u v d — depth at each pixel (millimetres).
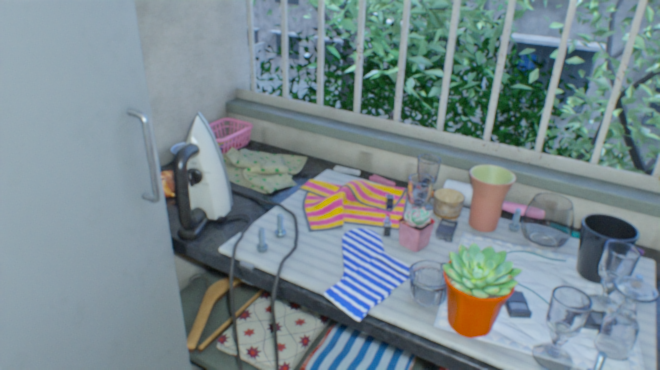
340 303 818
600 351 669
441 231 996
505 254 750
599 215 887
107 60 746
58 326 792
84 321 835
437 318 788
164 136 1275
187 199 949
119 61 765
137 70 798
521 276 889
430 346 755
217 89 1404
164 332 1023
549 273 899
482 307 706
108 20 730
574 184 1027
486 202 979
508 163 1109
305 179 1239
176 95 1275
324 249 952
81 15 692
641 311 816
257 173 1238
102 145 777
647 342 754
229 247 951
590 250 848
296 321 1323
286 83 1379
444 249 961
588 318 777
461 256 762
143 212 888
